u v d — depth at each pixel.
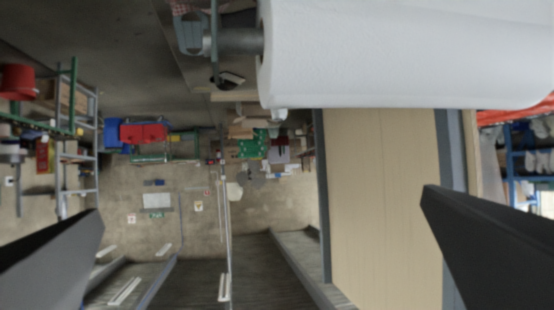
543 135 3.653
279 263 8.633
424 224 0.660
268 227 13.312
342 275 1.221
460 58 0.226
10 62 2.042
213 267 8.423
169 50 2.657
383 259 0.863
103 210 8.871
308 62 0.211
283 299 5.920
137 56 2.695
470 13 0.223
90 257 0.059
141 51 2.597
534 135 4.413
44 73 2.348
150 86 3.647
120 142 5.199
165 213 9.178
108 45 2.375
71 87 2.455
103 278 7.098
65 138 2.341
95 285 6.590
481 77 0.239
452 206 0.056
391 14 0.209
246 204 13.257
